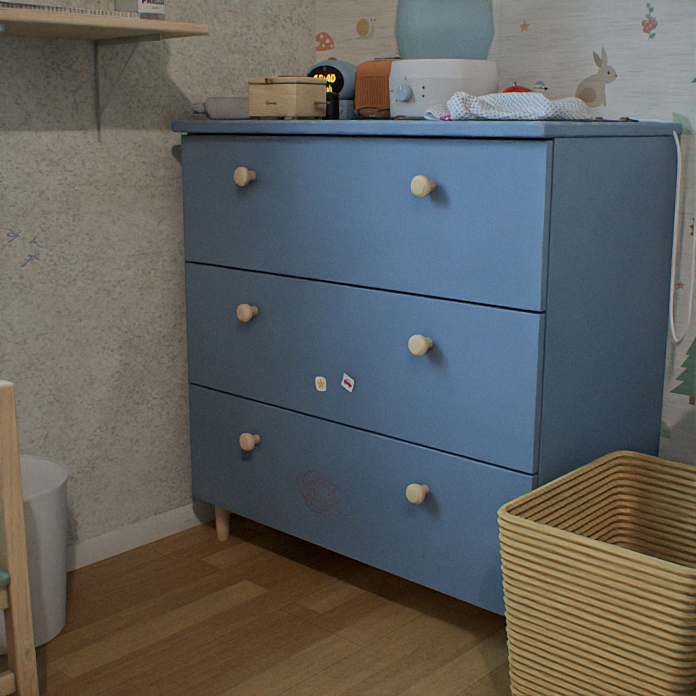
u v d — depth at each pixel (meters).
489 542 1.549
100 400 1.926
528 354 1.447
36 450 1.838
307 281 1.725
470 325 1.508
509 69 1.888
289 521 1.856
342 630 1.706
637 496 1.568
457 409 1.550
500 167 1.428
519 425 1.477
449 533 1.601
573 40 1.790
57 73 1.754
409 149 1.532
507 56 1.886
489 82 1.701
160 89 1.920
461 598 1.605
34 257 1.776
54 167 1.779
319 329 1.724
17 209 1.738
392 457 1.658
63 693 1.508
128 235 1.917
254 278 1.815
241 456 1.920
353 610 1.776
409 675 1.565
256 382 1.856
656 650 1.204
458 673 1.571
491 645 1.656
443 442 1.579
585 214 1.473
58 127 1.772
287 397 1.806
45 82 1.740
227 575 1.912
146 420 2.016
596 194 1.489
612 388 1.620
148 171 1.929
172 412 2.062
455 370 1.541
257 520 1.918
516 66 1.877
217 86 2.021
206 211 1.875
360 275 1.641
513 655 1.367
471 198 1.470
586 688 1.290
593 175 1.474
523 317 1.443
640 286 1.640
